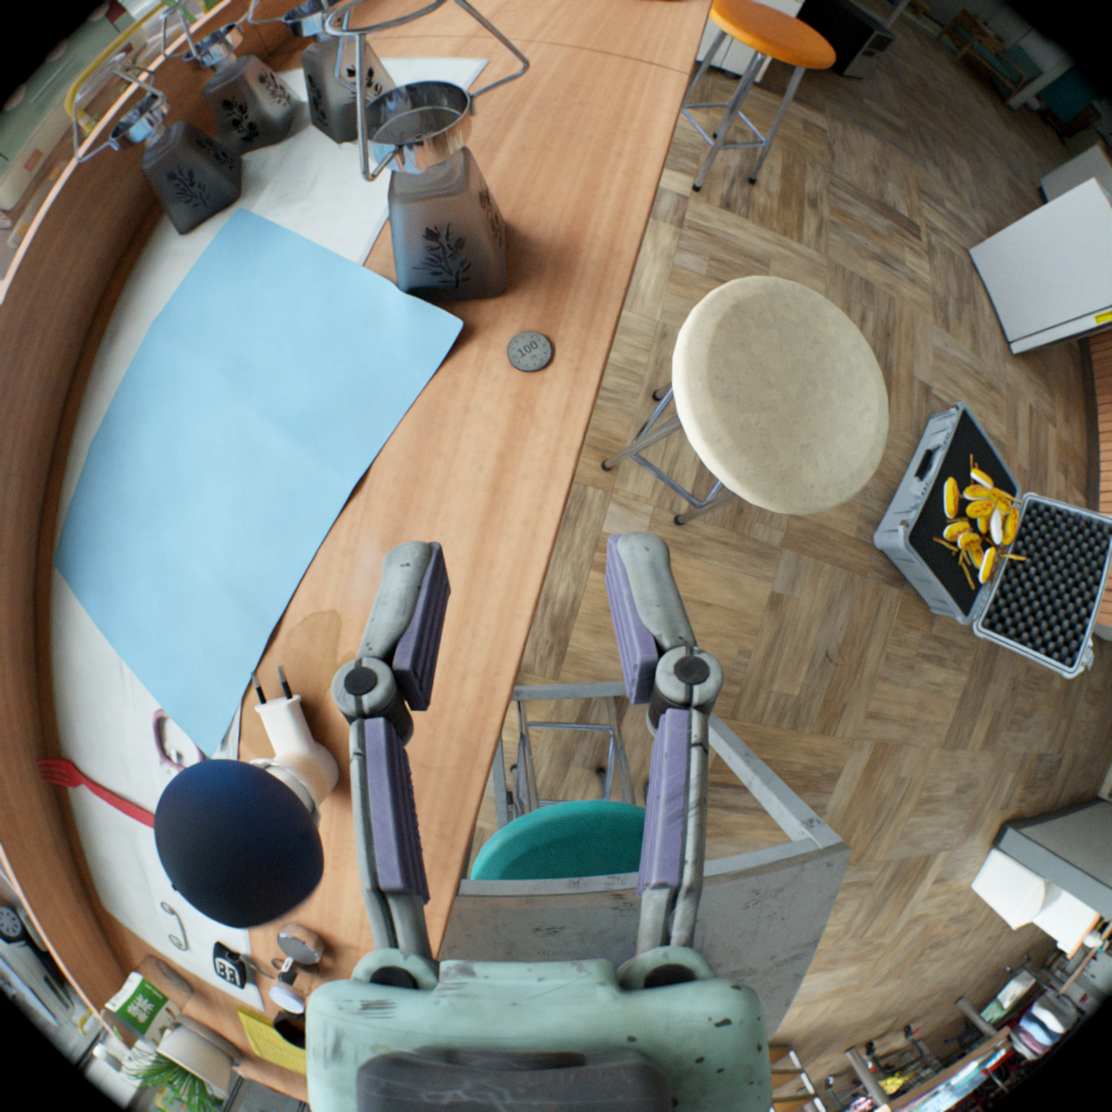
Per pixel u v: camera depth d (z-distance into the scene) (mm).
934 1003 1363
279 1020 234
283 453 235
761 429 525
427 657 94
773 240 1155
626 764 803
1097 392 1154
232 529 236
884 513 1191
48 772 206
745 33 516
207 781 139
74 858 230
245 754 241
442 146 128
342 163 232
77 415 226
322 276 234
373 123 128
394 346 238
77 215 148
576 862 529
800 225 1158
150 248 224
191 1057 168
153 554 232
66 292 179
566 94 238
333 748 244
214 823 126
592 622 1157
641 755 1173
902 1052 1403
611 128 241
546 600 1150
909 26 1173
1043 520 961
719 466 533
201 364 229
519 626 247
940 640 1216
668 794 65
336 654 242
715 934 337
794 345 524
